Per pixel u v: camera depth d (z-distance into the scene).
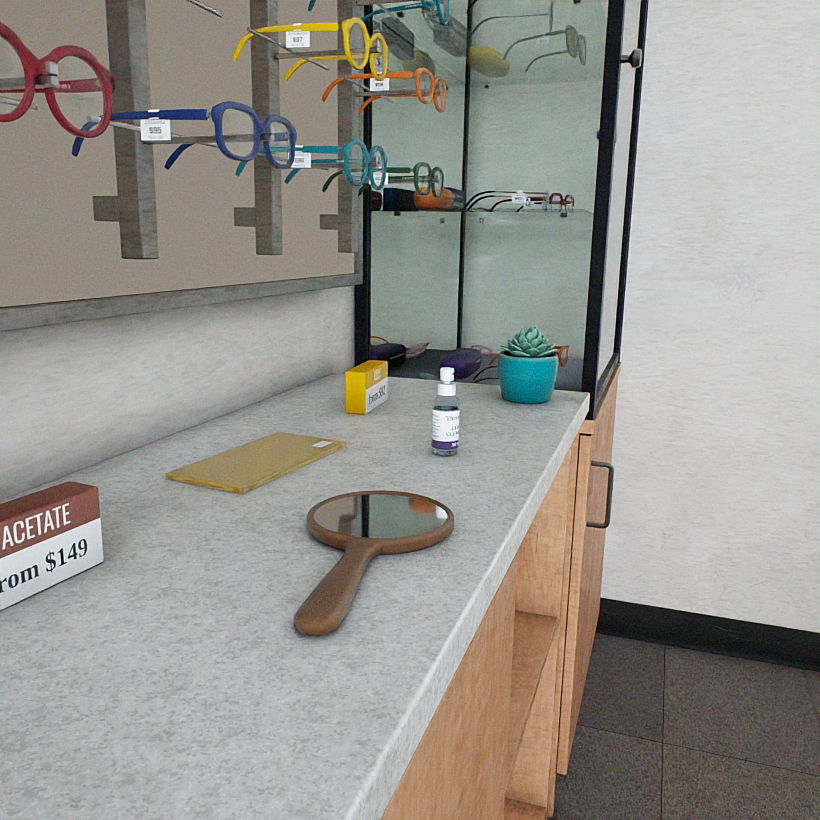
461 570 0.521
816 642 1.903
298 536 0.575
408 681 0.389
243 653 0.413
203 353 0.910
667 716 1.718
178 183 0.735
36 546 0.471
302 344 1.156
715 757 1.584
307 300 1.159
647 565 2.006
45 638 0.424
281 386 1.104
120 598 0.472
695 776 1.526
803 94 1.678
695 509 1.937
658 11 1.737
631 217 1.845
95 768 0.322
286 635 0.432
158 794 0.308
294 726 0.352
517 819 1.259
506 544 0.574
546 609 1.213
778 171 1.724
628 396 1.934
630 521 1.997
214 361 0.934
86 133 0.406
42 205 0.580
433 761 0.421
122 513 0.616
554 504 1.174
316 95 0.992
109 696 0.372
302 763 0.328
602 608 2.067
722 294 1.814
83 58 0.399
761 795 1.477
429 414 0.981
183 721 0.354
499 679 0.604
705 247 1.805
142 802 0.303
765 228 1.756
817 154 1.693
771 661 1.944
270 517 0.613
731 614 1.961
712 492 1.915
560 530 1.179
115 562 0.524
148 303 0.697
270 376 1.071
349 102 0.981
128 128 0.559
